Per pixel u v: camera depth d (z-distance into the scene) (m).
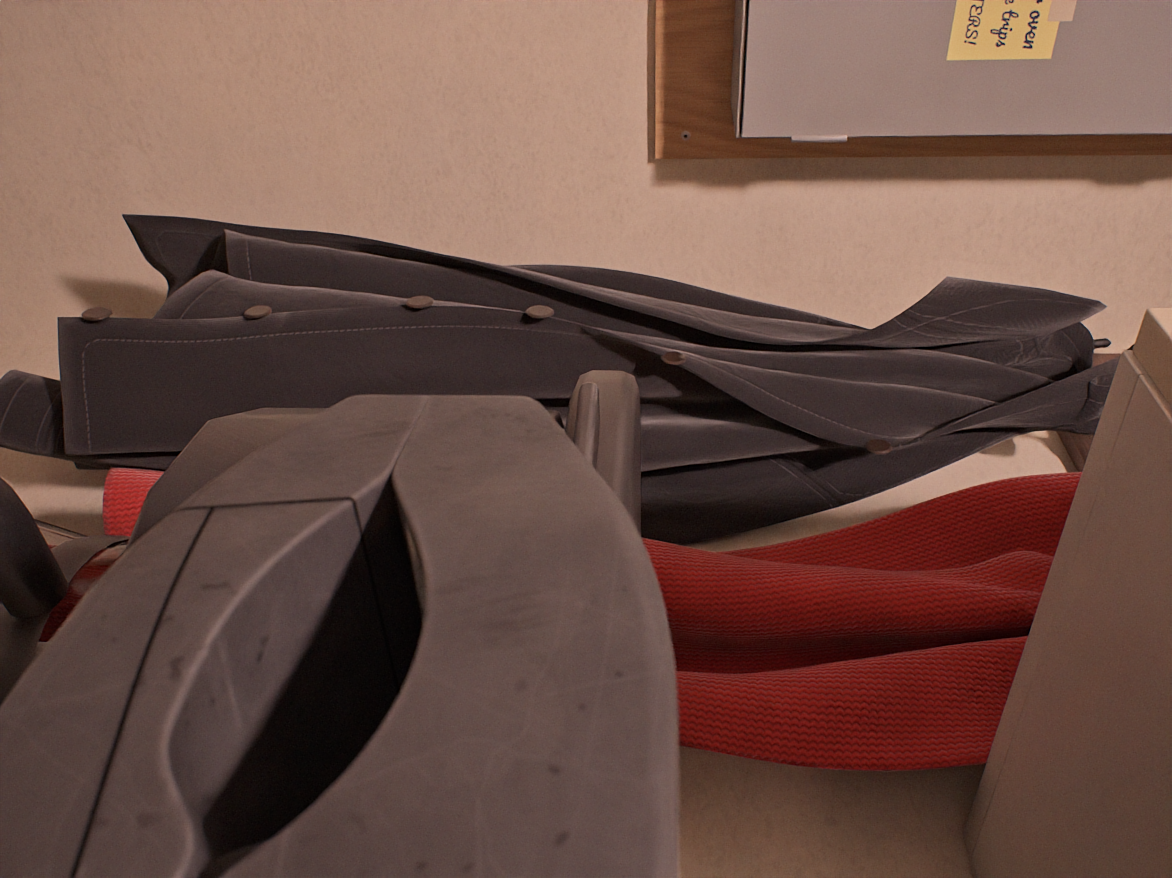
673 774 0.084
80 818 0.081
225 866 0.092
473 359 0.669
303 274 0.714
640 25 0.772
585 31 0.777
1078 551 0.386
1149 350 0.336
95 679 0.093
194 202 0.882
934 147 0.806
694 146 0.816
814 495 0.723
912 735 0.509
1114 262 0.867
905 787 0.557
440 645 0.095
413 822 0.080
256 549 0.108
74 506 0.778
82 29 0.798
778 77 0.700
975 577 0.597
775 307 0.752
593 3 0.764
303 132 0.838
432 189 0.862
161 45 0.802
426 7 0.773
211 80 0.816
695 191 0.850
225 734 0.100
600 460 0.242
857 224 0.859
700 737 0.510
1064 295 0.702
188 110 0.832
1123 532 0.349
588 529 0.110
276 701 0.111
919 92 0.701
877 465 0.728
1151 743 0.328
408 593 0.135
